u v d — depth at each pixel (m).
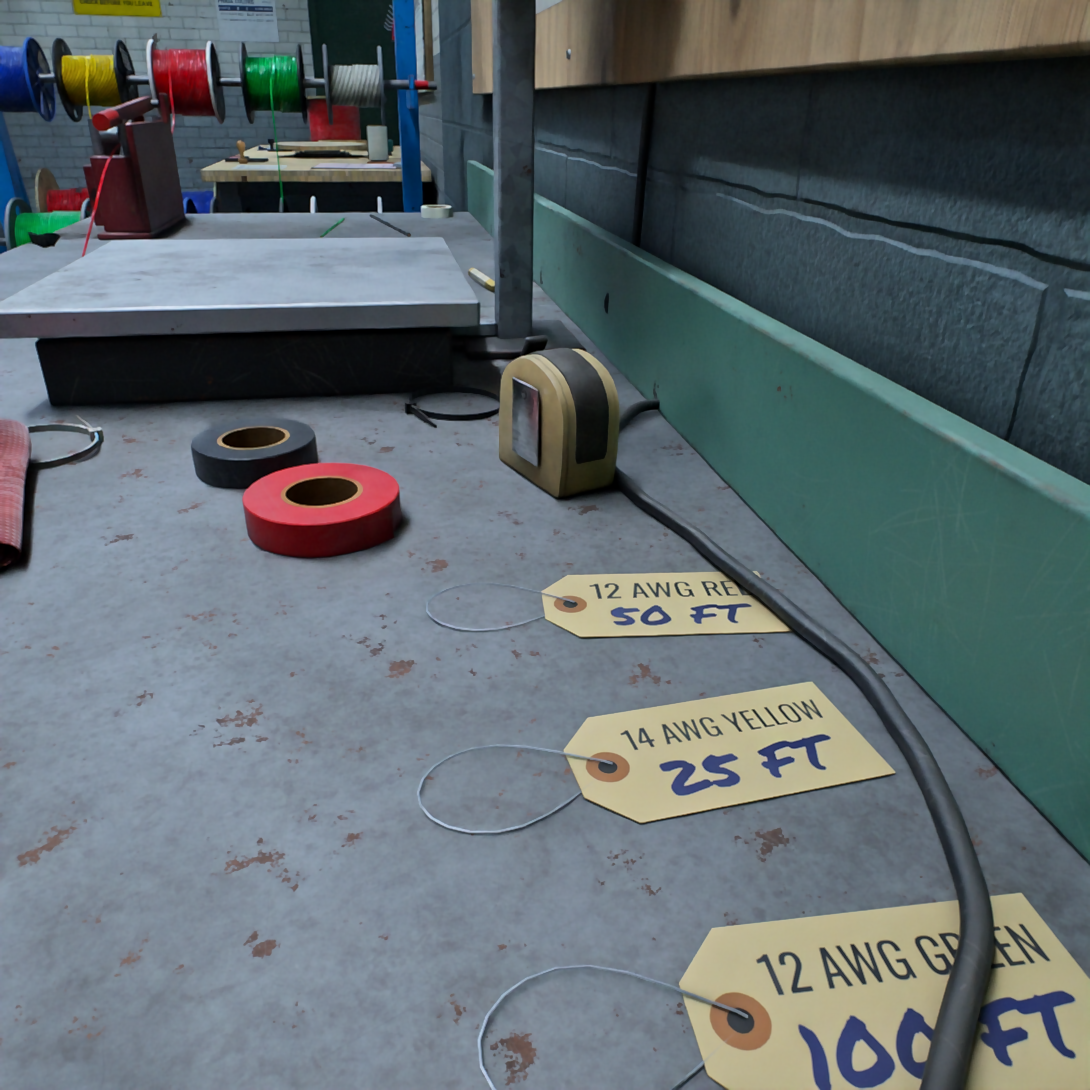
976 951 0.222
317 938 0.234
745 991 0.221
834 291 0.437
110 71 1.850
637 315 0.673
